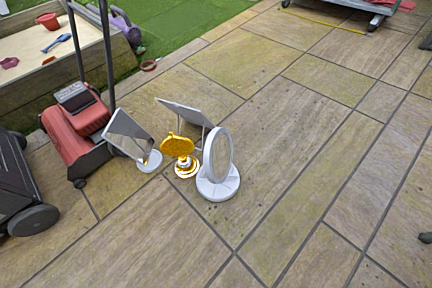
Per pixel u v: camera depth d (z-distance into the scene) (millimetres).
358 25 1358
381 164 767
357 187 724
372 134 848
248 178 781
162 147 671
